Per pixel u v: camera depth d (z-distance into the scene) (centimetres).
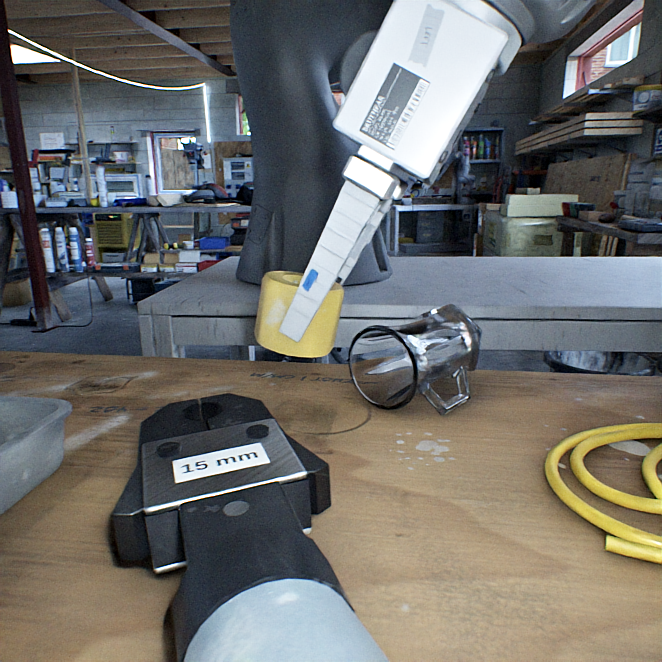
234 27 69.1
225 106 827.3
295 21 65.6
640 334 61.2
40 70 787.9
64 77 846.6
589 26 547.6
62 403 32.9
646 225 248.9
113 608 22.2
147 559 25.1
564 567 24.3
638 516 27.9
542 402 42.5
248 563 15.8
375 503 29.3
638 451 34.4
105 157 411.4
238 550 16.4
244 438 25.9
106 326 419.7
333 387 46.1
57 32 589.9
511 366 318.9
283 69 67.4
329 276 27.6
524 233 419.6
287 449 24.6
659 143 364.7
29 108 874.0
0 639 20.7
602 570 24.1
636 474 31.9
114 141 849.0
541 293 67.7
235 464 23.5
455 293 68.3
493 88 765.7
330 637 13.0
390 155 23.5
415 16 22.0
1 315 459.4
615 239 430.3
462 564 24.5
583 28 567.2
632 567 24.2
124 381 48.0
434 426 38.5
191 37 628.6
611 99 479.0
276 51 66.7
